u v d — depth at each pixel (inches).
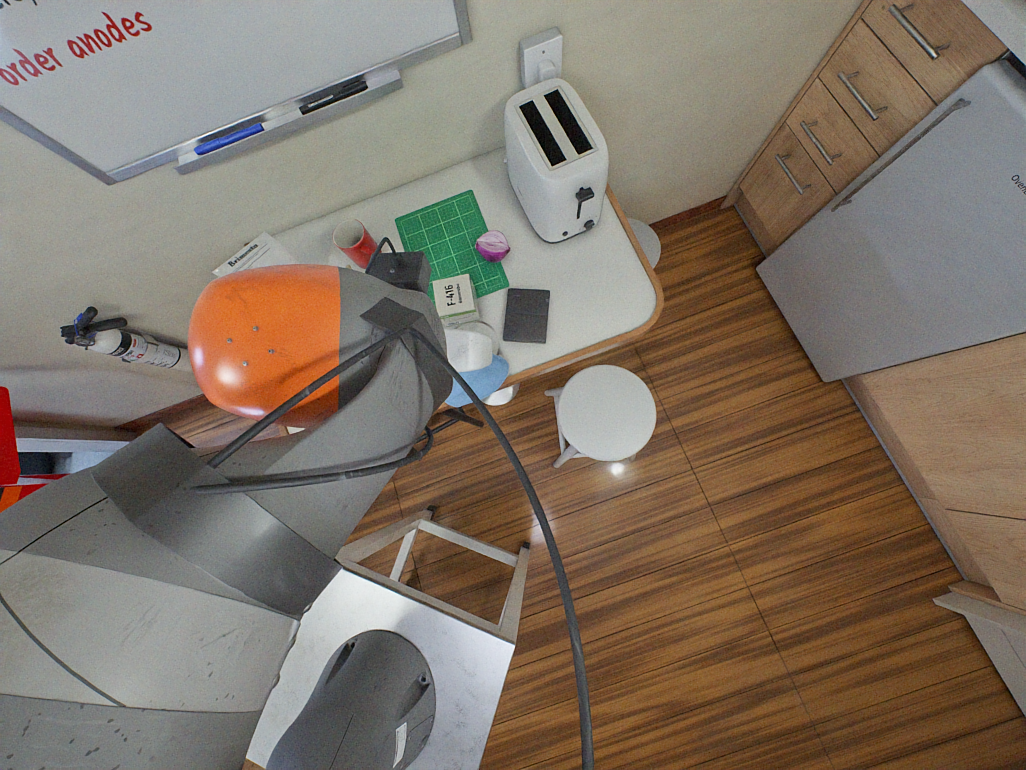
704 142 46.57
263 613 5.94
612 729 48.51
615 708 48.99
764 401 55.90
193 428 65.29
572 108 27.36
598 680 49.92
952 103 30.50
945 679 45.88
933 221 34.53
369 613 27.67
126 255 33.61
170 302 40.94
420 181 36.55
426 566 55.69
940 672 46.09
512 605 32.46
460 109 31.45
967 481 41.17
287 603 6.40
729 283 60.44
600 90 34.39
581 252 32.84
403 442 8.96
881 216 38.60
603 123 38.17
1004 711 44.57
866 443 52.85
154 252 34.31
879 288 41.40
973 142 30.14
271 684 6.36
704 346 58.79
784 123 46.83
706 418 56.05
